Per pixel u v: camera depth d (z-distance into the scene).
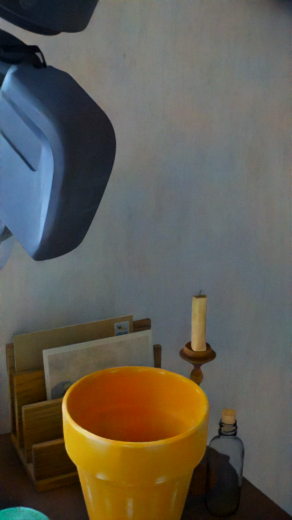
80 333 0.720
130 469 0.478
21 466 0.665
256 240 0.951
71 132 0.307
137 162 0.808
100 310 0.819
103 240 0.802
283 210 0.972
